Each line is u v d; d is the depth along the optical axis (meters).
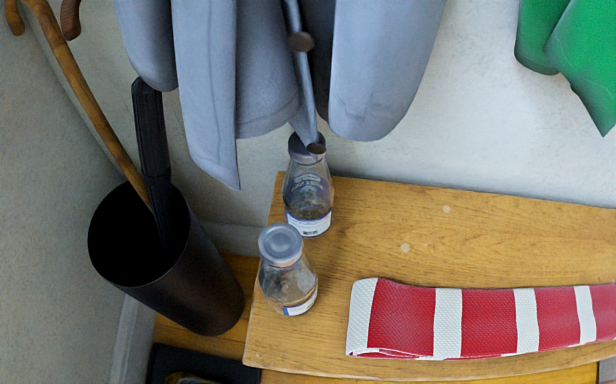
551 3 0.231
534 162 0.531
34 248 0.464
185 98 0.272
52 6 0.349
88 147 0.611
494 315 0.469
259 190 0.729
